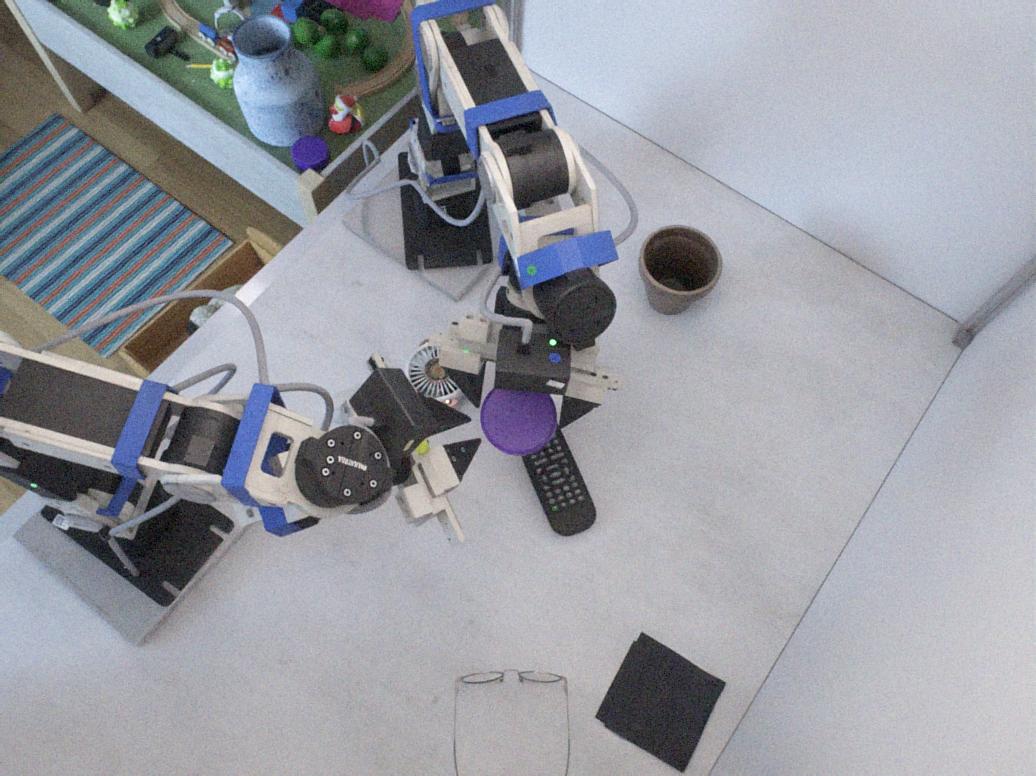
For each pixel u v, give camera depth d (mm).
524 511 1084
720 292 1228
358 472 650
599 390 821
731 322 1207
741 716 990
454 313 1200
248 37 1739
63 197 2348
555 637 1021
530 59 1373
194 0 2048
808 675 851
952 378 1141
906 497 952
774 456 1125
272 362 1161
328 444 641
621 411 1146
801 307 1221
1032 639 478
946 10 895
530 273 698
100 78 2138
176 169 2405
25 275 2242
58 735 960
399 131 1959
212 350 1165
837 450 1131
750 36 1074
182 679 989
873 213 1166
